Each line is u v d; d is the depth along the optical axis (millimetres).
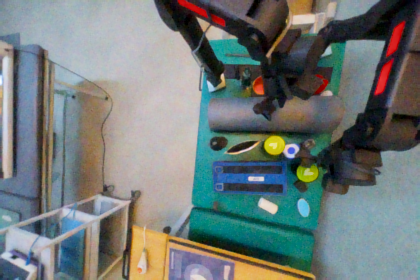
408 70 217
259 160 667
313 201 624
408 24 219
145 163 1545
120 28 1545
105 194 1545
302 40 235
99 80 1638
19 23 1898
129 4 1507
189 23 360
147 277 601
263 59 271
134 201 1468
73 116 1751
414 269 356
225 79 688
